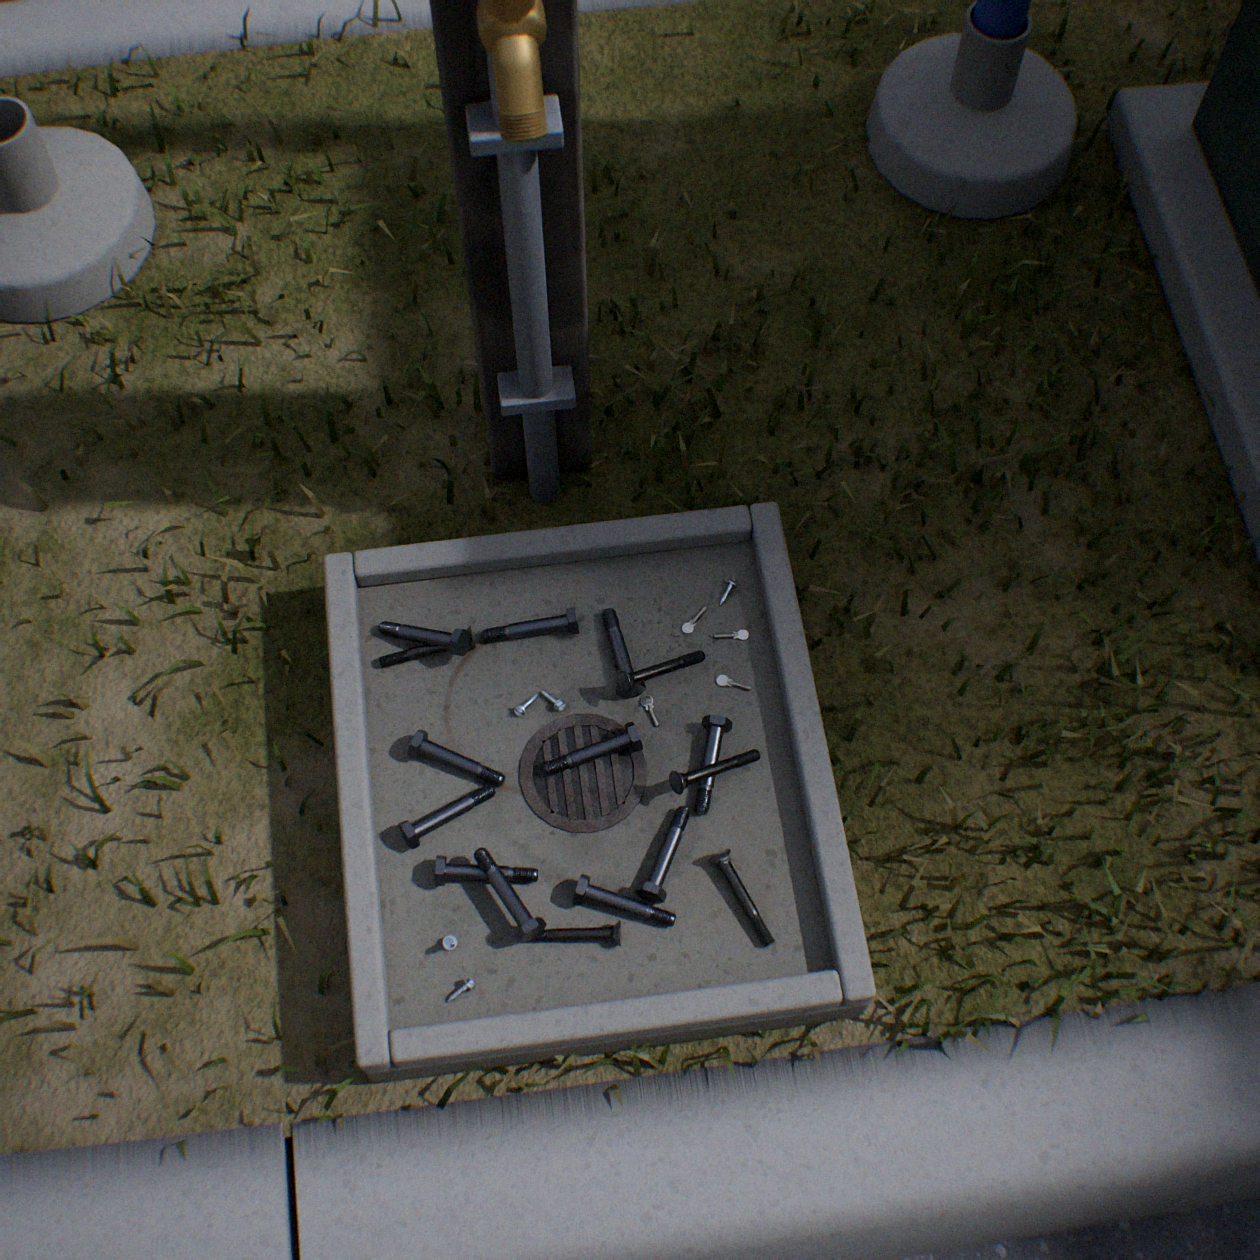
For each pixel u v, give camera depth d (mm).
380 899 1240
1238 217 1501
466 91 1032
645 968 1218
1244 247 1497
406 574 1346
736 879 1236
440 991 1209
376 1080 1211
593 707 1311
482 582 1361
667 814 1272
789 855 1258
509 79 857
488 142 1031
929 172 1567
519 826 1267
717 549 1376
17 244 1497
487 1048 1168
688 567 1368
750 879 1249
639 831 1266
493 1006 1204
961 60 1533
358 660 1304
